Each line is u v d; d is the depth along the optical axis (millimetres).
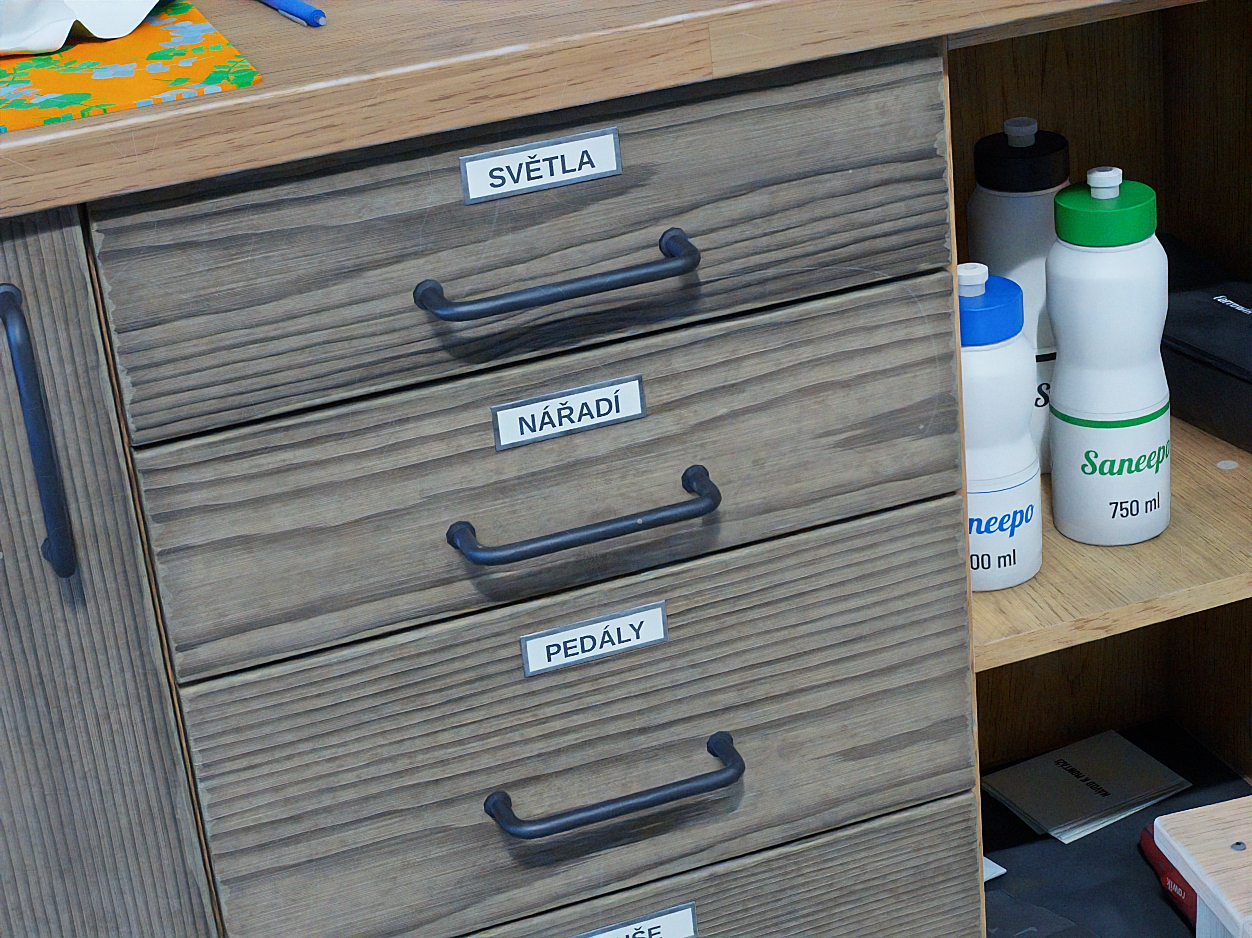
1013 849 1951
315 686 1289
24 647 1227
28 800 1256
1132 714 2105
